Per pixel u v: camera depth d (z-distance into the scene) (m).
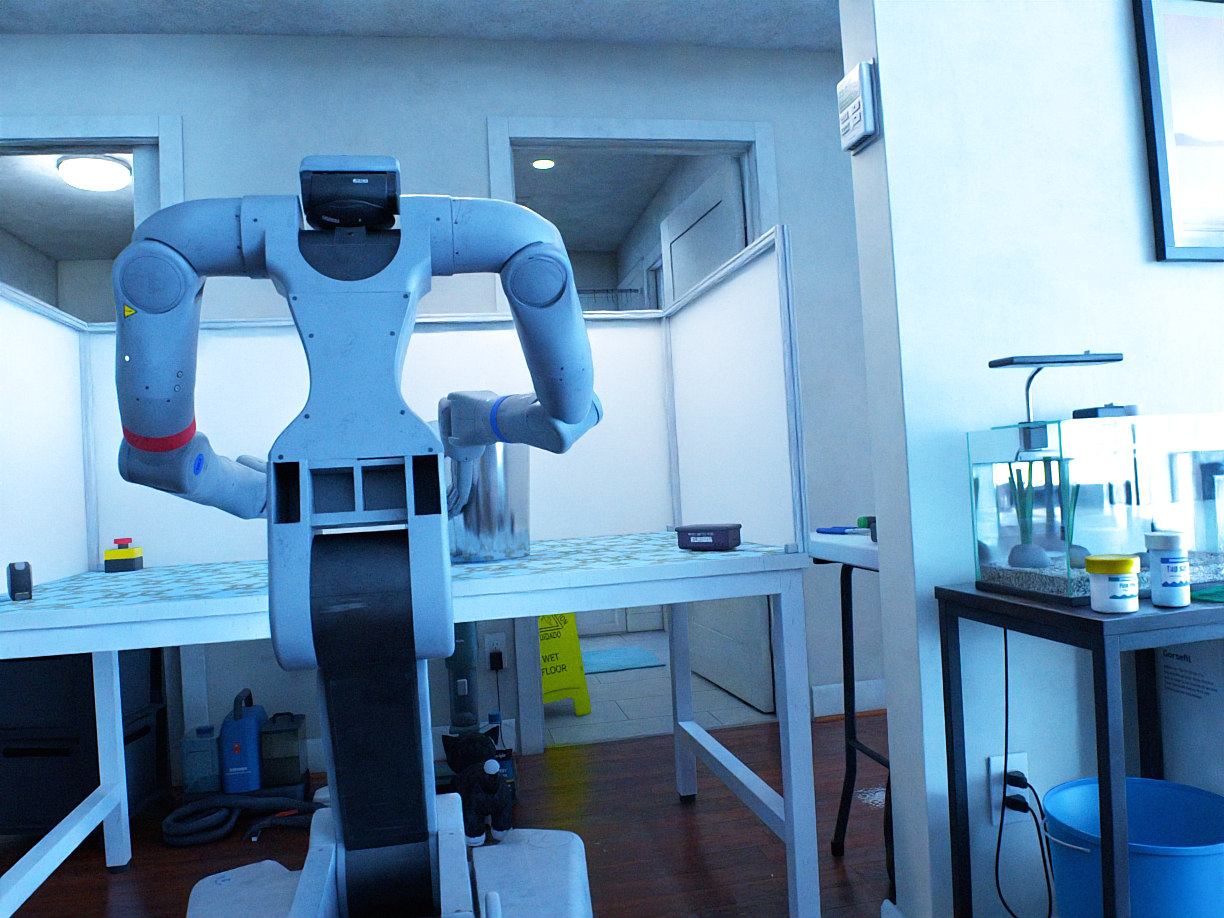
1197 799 1.246
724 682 3.536
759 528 1.863
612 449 2.417
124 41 2.717
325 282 1.032
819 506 3.092
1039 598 1.160
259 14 2.673
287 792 2.436
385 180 1.092
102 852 2.205
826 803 2.300
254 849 2.194
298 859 2.123
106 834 2.069
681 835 2.154
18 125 2.639
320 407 1.007
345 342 1.025
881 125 1.417
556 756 2.836
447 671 2.840
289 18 2.710
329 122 2.827
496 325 2.363
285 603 0.939
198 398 2.200
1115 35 1.502
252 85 2.786
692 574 1.580
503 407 1.422
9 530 1.713
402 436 1.020
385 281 1.046
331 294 1.031
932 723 1.394
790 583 1.629
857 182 1.511
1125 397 1.480
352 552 0.979
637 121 3.002
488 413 1.455
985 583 1.280
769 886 1.857
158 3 2.564
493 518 1.816
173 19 2.660
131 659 2.386
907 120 1.421
